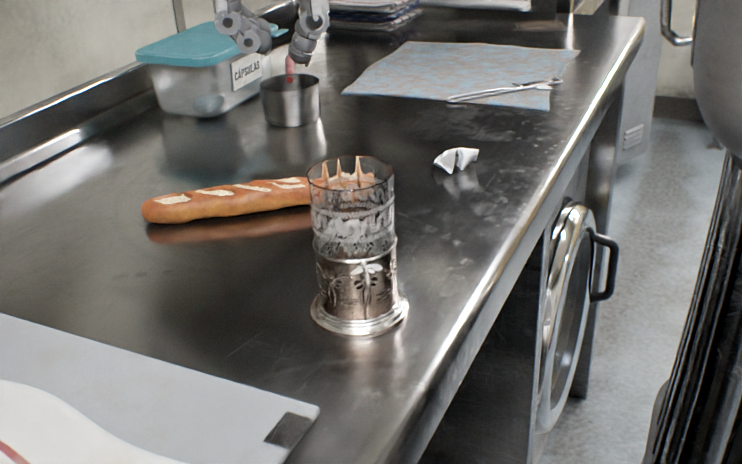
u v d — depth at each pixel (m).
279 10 1.421
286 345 0.586
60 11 0.988
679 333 2.054
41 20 0.963
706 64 0.502
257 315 0.625
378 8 1.430
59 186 0.883
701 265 0.742
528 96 1.055
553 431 1.760
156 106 1.121
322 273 0.583
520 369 1.080
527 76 1.136
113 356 0.572
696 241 2.477
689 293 2.218
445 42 1.338
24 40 0.945
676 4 3.227
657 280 2.289
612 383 1.893
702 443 0.656
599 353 2.001
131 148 0.976
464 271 0.664
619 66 1.178
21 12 0.933
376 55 1.290
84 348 0.583
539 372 1.114
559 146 0.896
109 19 1.069
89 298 0.663
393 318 0.596
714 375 0.626
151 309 0.642
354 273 0.548
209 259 0.710
